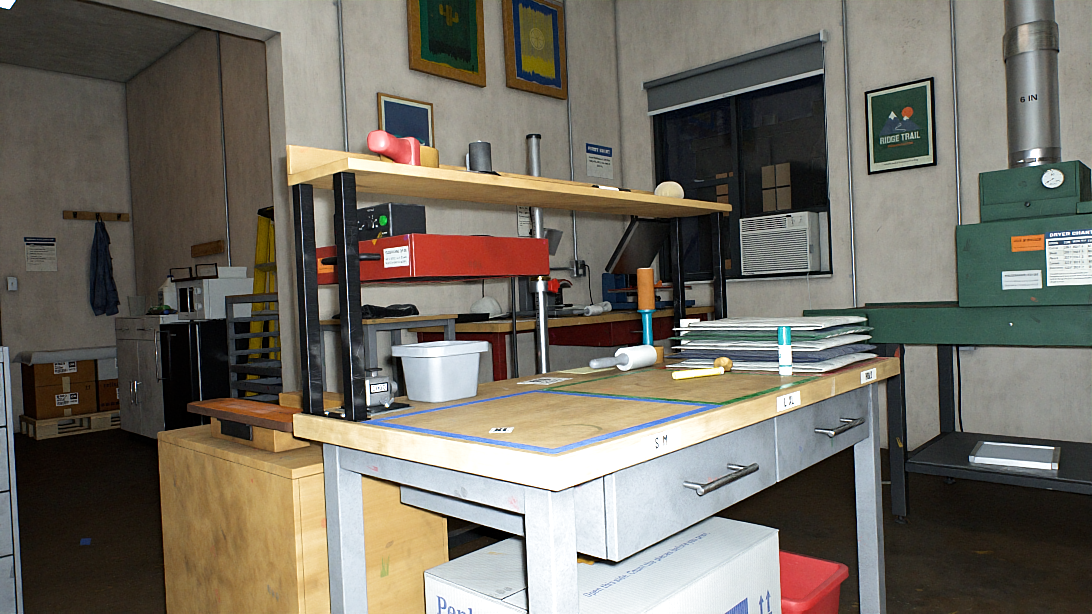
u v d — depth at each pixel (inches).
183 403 170.84
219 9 118.57
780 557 69.62
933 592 82.40
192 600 61.68
